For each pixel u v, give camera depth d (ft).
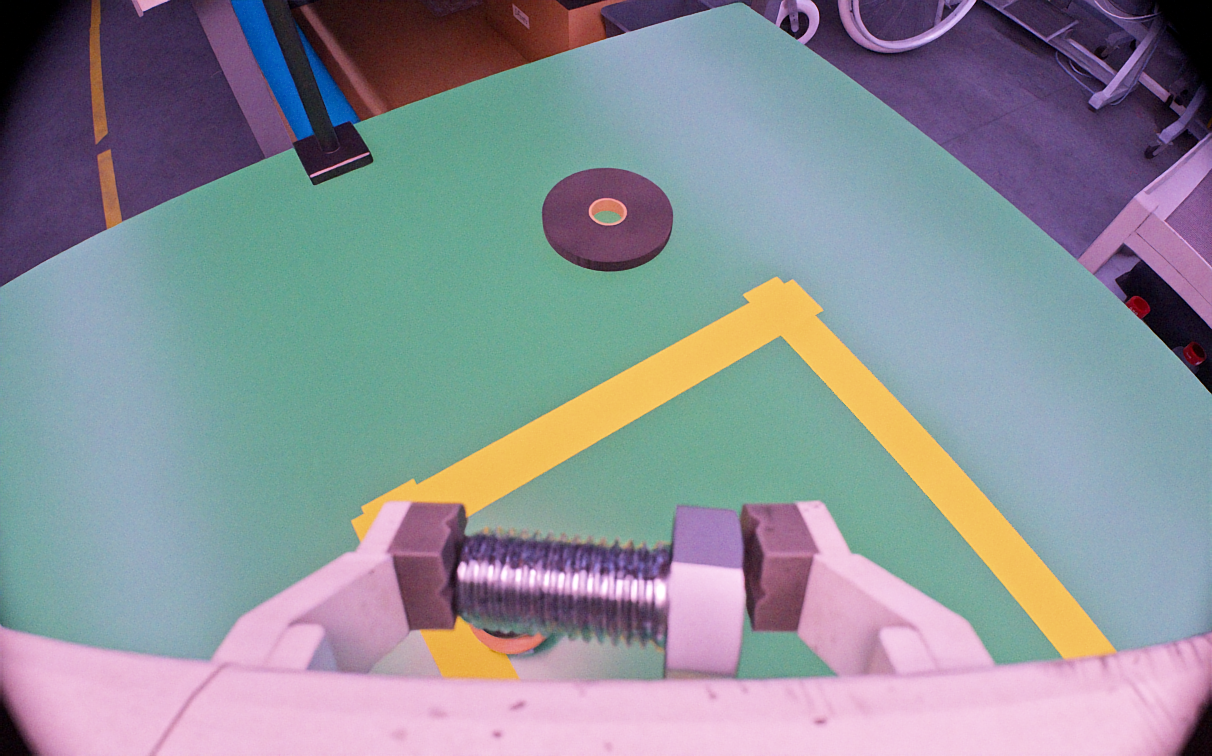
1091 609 1.157
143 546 1.155
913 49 7.143
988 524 1.249
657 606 0.315
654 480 1.277
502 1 5.065
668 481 1.277
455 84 5.018
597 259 1.530
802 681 0.207
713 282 1.558
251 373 1.371
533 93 1.939
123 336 1.412
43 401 1.310
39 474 1.216
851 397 1.397
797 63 2.101
